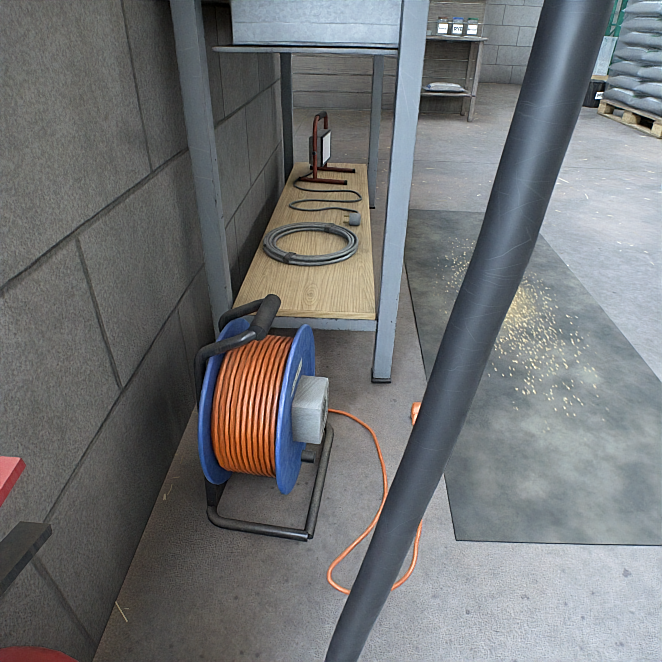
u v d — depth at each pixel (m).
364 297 1.057
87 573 0.594
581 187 2.456
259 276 1.134
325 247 1.281
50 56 0.477
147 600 0.678
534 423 0.990
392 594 0.694
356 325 1.022
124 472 0.696
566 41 0.143
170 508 0.811
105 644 0.625
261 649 0.627
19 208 0.447
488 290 0.184
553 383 1.101
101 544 0.630
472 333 0.193
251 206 1.534
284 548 0.753
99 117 0.583
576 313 1.368
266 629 0.649
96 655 0.613
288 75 1.810
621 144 3.433
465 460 0.905
